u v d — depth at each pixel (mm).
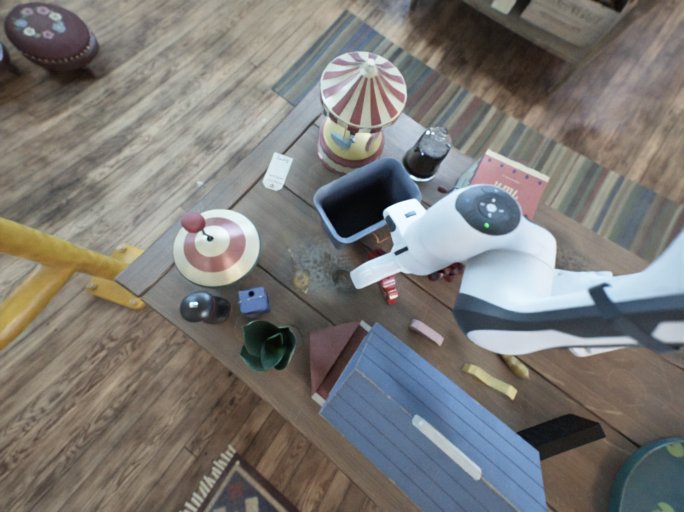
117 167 1521
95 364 1272
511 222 352
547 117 1883
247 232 593
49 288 986
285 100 1742
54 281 991
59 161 1501
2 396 1226
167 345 1311
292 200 744
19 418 1211
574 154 1814
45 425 1210
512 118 1855
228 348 631
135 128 1591
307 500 1210
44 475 1172
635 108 1947
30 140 1516
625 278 577
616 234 1684
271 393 615
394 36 1959
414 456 458
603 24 1666
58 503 1155
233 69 1762
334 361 597
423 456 454
